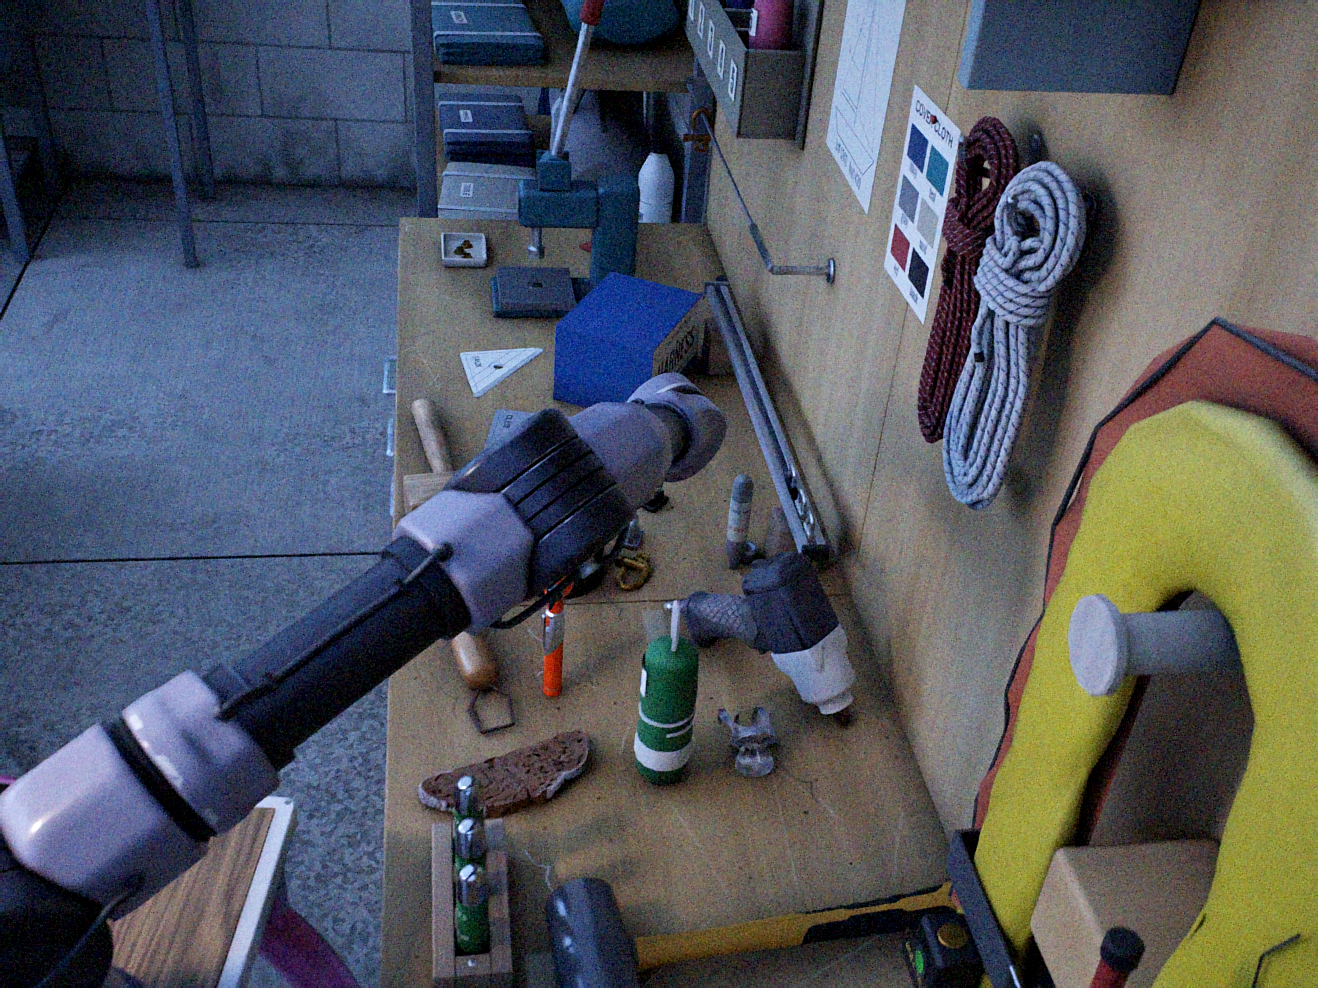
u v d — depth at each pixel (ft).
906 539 4.904
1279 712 2.121
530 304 7.193
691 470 4.499
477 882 3.723
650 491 3.539
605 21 8.498
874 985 4.105
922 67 4.641
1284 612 2.096
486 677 4.876
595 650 5.186
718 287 7.108
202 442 11.024
